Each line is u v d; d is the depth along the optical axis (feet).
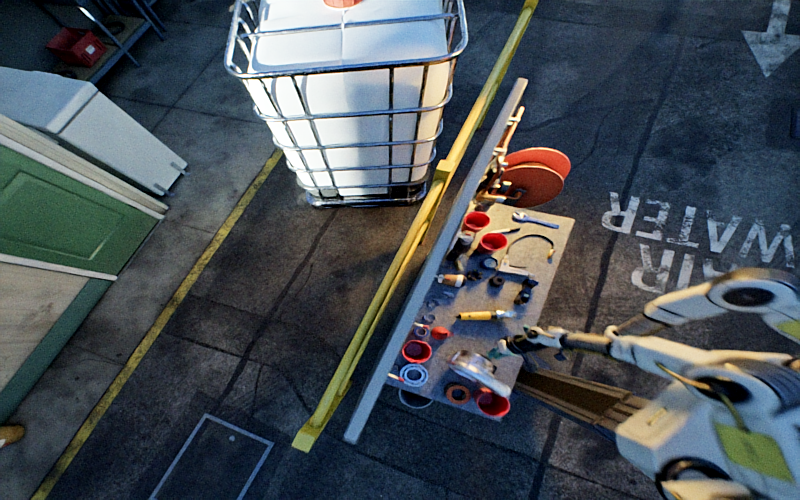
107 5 9.158
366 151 4.910
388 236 6.762
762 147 6.535
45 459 5.986
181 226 7.393
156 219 7.415
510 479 5.118
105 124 5.750
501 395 2.655
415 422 5.533
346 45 3.486
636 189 6.523
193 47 9.445
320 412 3.093
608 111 7.208
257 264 6.870
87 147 5.652
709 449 1.467
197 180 7.788
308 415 5.760
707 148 6.649
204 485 5.550
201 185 7.725
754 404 1.043
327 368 5.990
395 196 6.606
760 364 1.105
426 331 3.253
